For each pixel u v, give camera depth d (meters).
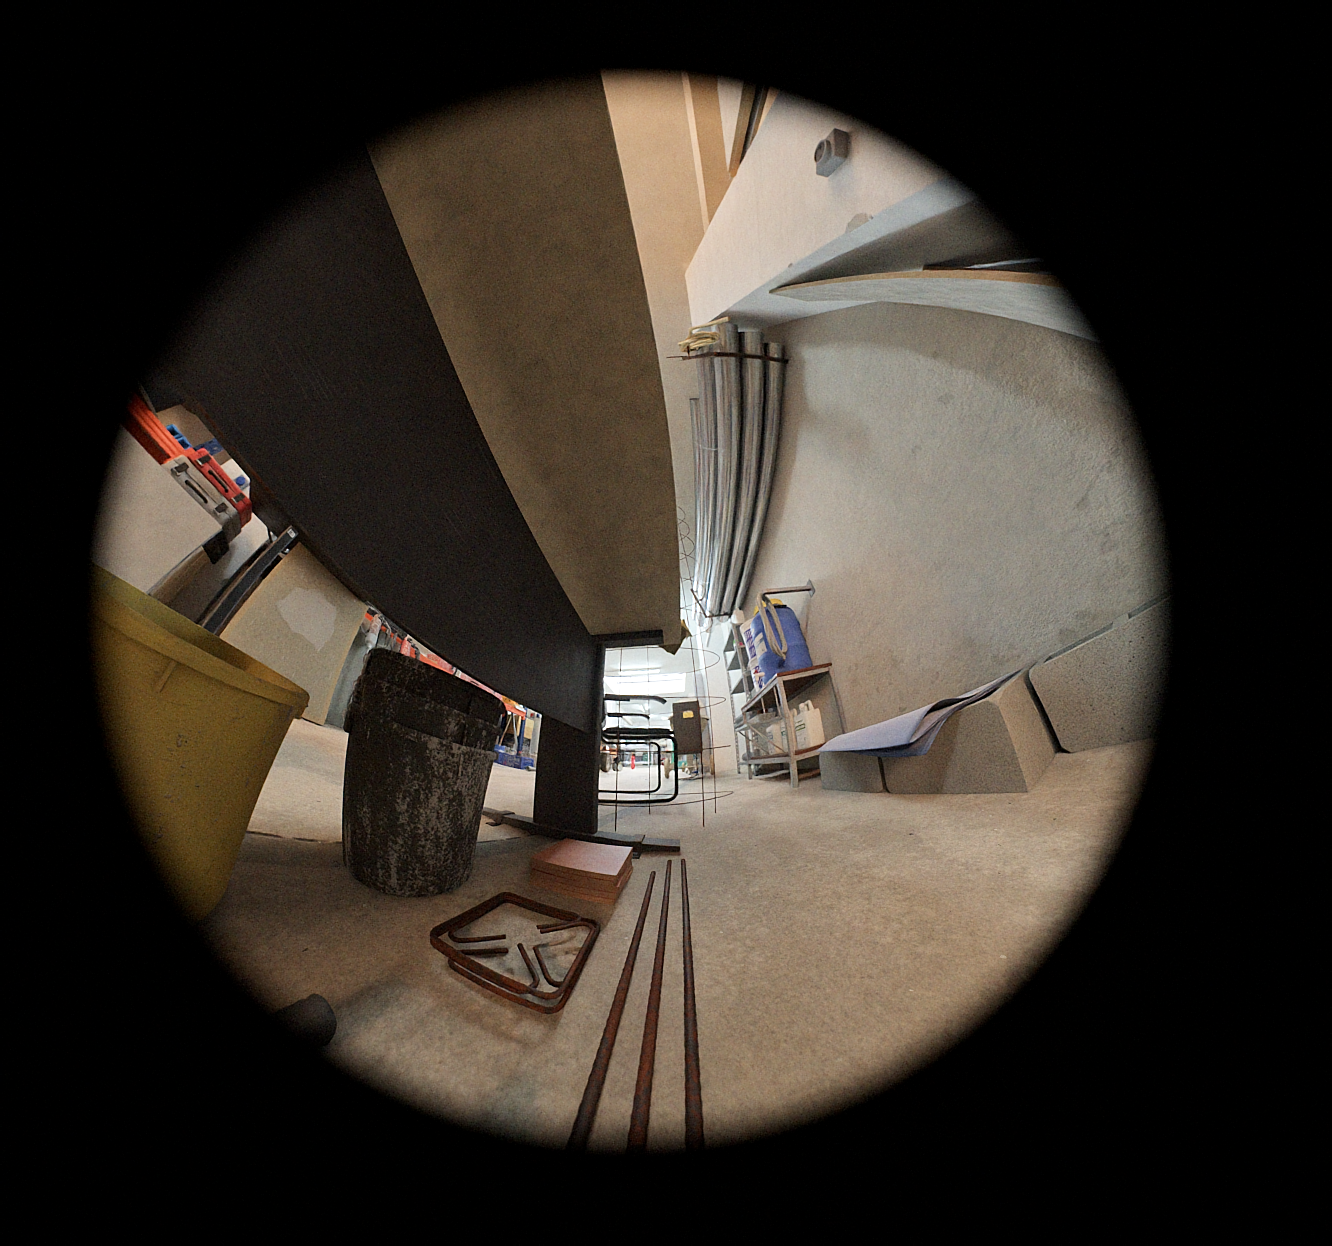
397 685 0.203
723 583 2.666
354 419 0.067
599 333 0.167
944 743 0.168
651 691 8.857
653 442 0.315
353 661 0.900
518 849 0.319
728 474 1.563
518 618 0.361
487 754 0.272
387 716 0.177
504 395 0.228
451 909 0.086
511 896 0.145
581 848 0.304
